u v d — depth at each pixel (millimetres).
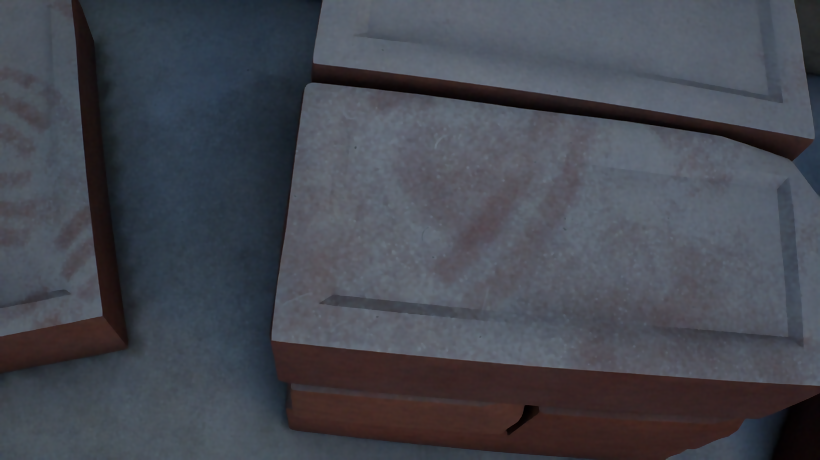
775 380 348
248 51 634
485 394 392
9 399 526
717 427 423
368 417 451
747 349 351
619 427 429
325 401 418
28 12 545
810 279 366
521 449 531
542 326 346
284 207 594
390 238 356
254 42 637
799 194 381
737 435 570
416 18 396
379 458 541
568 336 345
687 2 418
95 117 574
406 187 365
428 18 396
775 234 377
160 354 549
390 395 406
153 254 572
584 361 342
